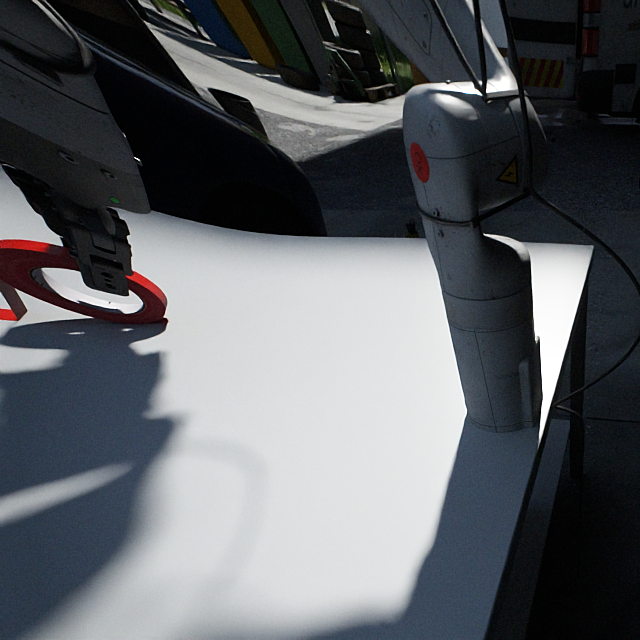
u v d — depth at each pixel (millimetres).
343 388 590
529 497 482
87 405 566
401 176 4362
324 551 410
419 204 379
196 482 473
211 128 1704
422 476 476
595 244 2888
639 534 1280
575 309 742
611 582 1174
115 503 457
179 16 9970
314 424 539
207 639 355
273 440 519
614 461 1489
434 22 352
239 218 1725
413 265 882
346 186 4127
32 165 603
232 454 503
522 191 372
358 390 587
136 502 456
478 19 298
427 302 765
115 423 543
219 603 374
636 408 1688
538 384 529
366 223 3303
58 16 595
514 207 3502
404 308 750
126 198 629
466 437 519
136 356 648
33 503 463
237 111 5061
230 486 468
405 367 624
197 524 433
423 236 3049
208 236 1006
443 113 303
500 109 324
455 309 421
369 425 536
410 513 441
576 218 3273
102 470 489
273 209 1881
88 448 513
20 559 422
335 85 8176
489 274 385
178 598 380
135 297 774
